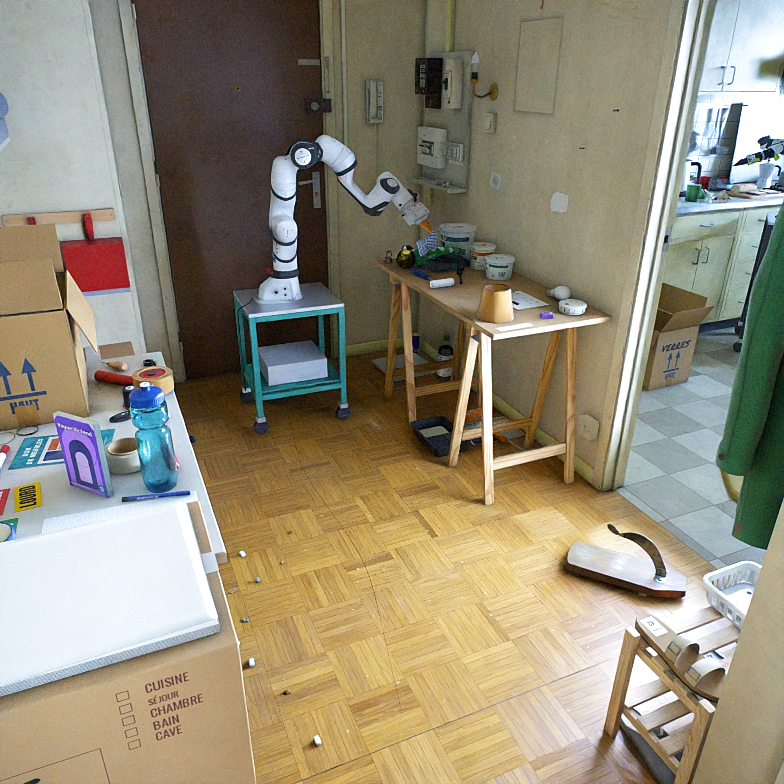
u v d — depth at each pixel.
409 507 2.665
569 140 2.597
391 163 3.706
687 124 2.182
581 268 2.660
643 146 2.259
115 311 2.843
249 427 3.256
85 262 2.652
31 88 2.410
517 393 3.257
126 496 1.401
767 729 1.254
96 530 1.046
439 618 2.122
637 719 1.660
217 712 0.898
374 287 3.977
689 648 1.568
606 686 1.891
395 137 3.655
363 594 2.217
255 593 2.217
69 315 1.682
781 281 1.024
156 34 3.016
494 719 1.791
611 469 2.741
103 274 2.704
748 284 4.432
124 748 0.860
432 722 1.781
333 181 3.605
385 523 2.568
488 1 2.931
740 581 1.785
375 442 3.132
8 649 0.830
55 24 2.363
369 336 4.100
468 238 3.162
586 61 2.439
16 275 1.502
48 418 1.683
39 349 1.608
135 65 3.022
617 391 2.585
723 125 4.520
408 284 2.909
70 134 2.516
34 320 1.577
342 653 1.991
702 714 1.419
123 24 2.942
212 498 2.710
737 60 3.972
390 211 3.820
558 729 1.765
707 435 3.219
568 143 2.605
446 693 1.865
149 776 0.897
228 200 3.436
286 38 3.237
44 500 1.386
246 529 2.528
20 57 2.361
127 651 0.832
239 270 3.607
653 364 3.594
